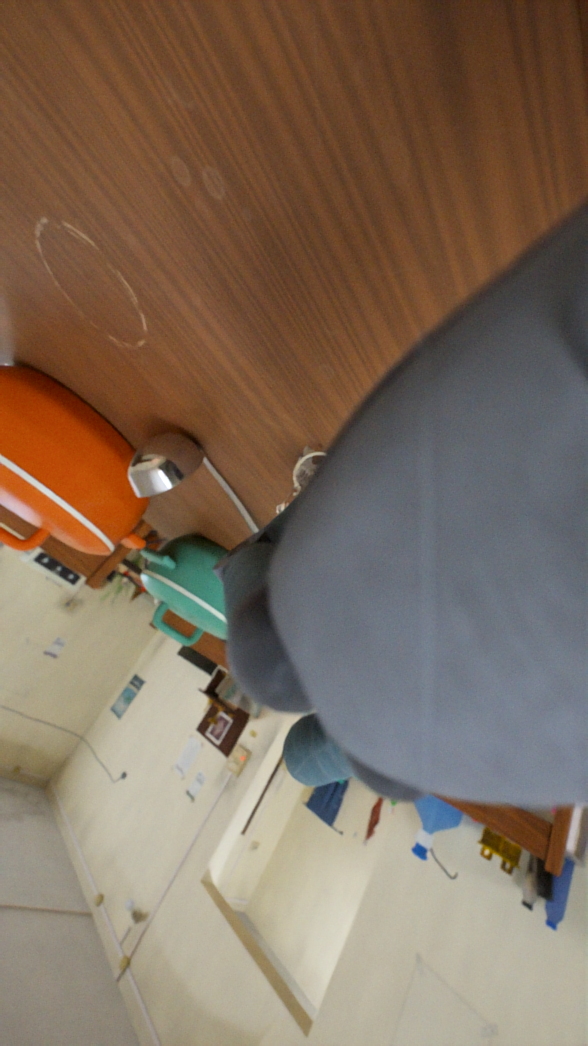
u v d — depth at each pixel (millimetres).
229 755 3307
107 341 313
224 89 140
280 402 266
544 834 909
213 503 493
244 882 4409
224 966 2358
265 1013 2115
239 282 204
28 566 4177
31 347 393
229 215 178
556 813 908
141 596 4907
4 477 375
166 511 633
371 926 2100
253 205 168
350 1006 1951
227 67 135
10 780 4165
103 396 401
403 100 120
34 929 2654
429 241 147
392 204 143
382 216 148
